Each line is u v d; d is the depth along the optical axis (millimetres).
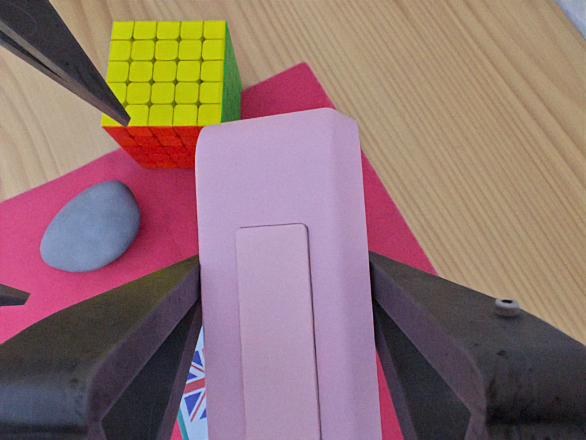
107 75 238
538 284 268
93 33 317
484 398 69
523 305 265
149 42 241
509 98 297
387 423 251
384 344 119
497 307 88
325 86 303
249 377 121
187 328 121
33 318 270
